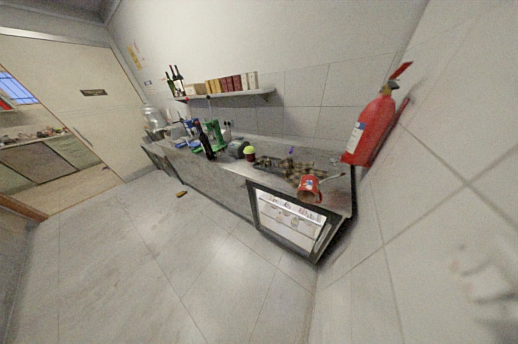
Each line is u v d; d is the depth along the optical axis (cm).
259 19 78.6
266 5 73.3
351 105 76.9
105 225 158.1
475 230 16.0
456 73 25.8
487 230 15.0
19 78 136.6
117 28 165.3
